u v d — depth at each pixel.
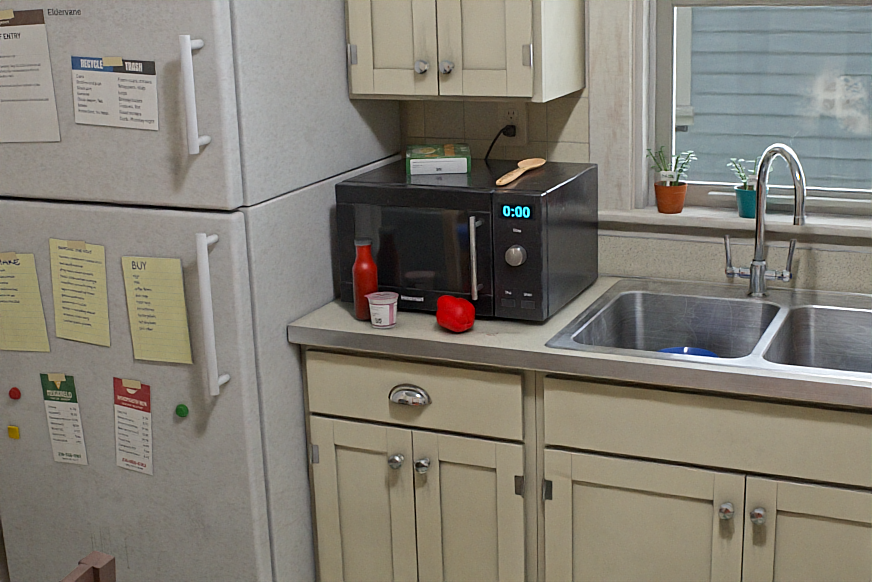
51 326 2.807
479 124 3.121
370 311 2.695
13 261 2.802
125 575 2.909
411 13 2.785
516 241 2.634
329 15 2.810
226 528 2.739
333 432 2.804
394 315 2.692
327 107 2.836
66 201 2.735
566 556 2.631
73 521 2.936
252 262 2.609
